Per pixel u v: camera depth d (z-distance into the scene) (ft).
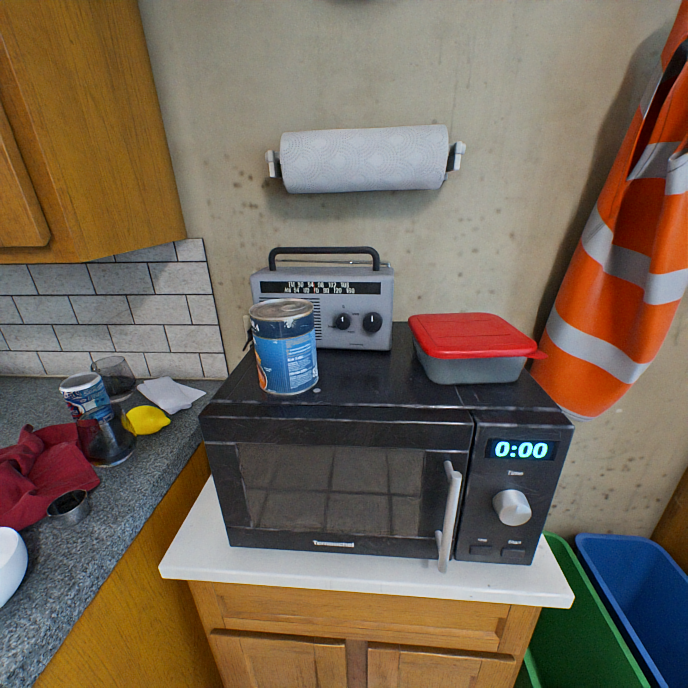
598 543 3.144
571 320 2.121
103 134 1.671
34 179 1.395
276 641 1.965
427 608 1.708
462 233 2.278
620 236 1.981
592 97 1.921
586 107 1.942
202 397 2.649
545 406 1.346
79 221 1.535
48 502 1.663
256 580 1.643
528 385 1.495
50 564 1.454
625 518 3.206
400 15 1.844
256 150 2.175
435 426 1.288
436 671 1.950
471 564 1.635
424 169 1.796
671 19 1.764
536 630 3.411
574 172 2.078
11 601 1.324
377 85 1.981
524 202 2.169
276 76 2.004
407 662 1.937
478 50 1.877
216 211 2.354
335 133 1.802
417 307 2.519
